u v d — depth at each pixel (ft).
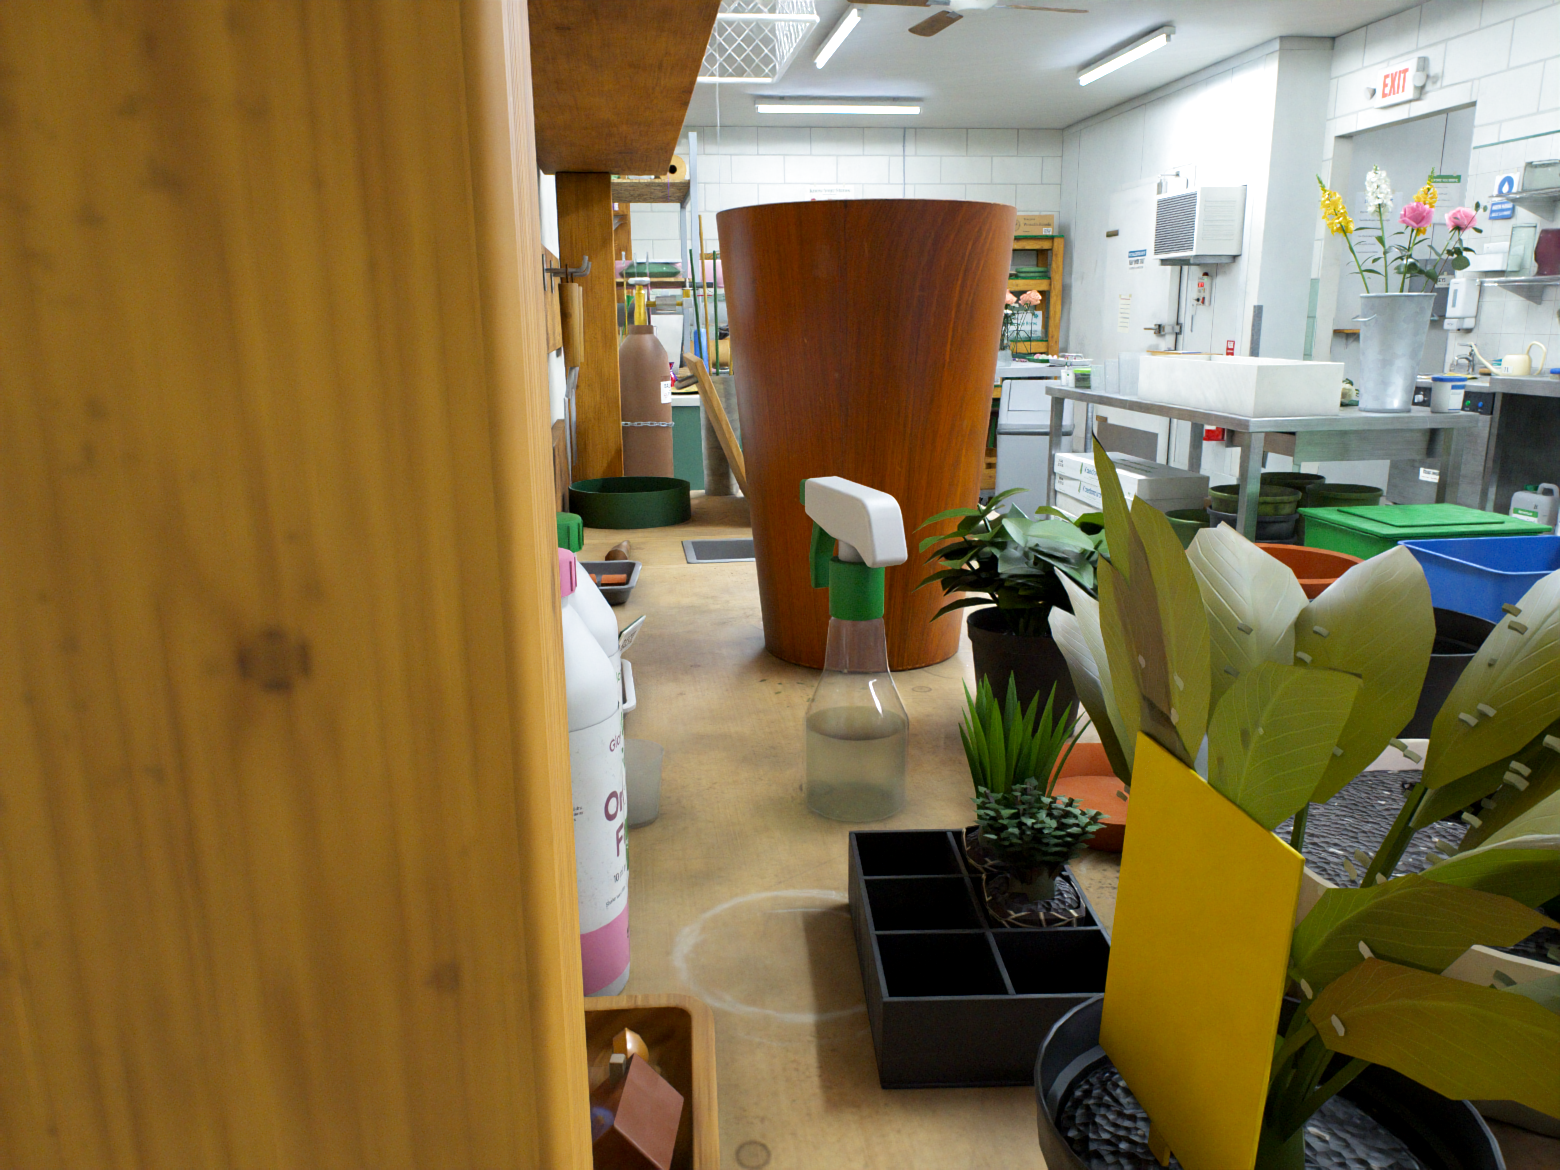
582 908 1.586
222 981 0.348
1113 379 28.748
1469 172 18.363
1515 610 0.921
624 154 5.295
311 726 0.332
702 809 2.315
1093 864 2.066
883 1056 1.459
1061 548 2.470
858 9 18.484
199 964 0.345
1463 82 18.421
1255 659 1.078
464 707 0.337
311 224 0.301
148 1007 0.347
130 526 0.313
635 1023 1.521
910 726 2.767
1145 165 27.239
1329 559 2.771
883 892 1.758
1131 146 27.938
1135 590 1.004
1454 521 9.571
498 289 0.315
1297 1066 0.951
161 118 0.291
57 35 0.283
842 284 2.836
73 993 0.343
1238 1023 0.833
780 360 2.974
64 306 0.298
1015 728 1.716
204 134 0.293
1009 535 2.630
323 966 0.350
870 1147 1.372
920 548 2.666
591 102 4.000
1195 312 25.119
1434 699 2.048
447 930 0.353
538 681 0.347
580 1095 0.444
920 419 2.960
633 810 2.315
